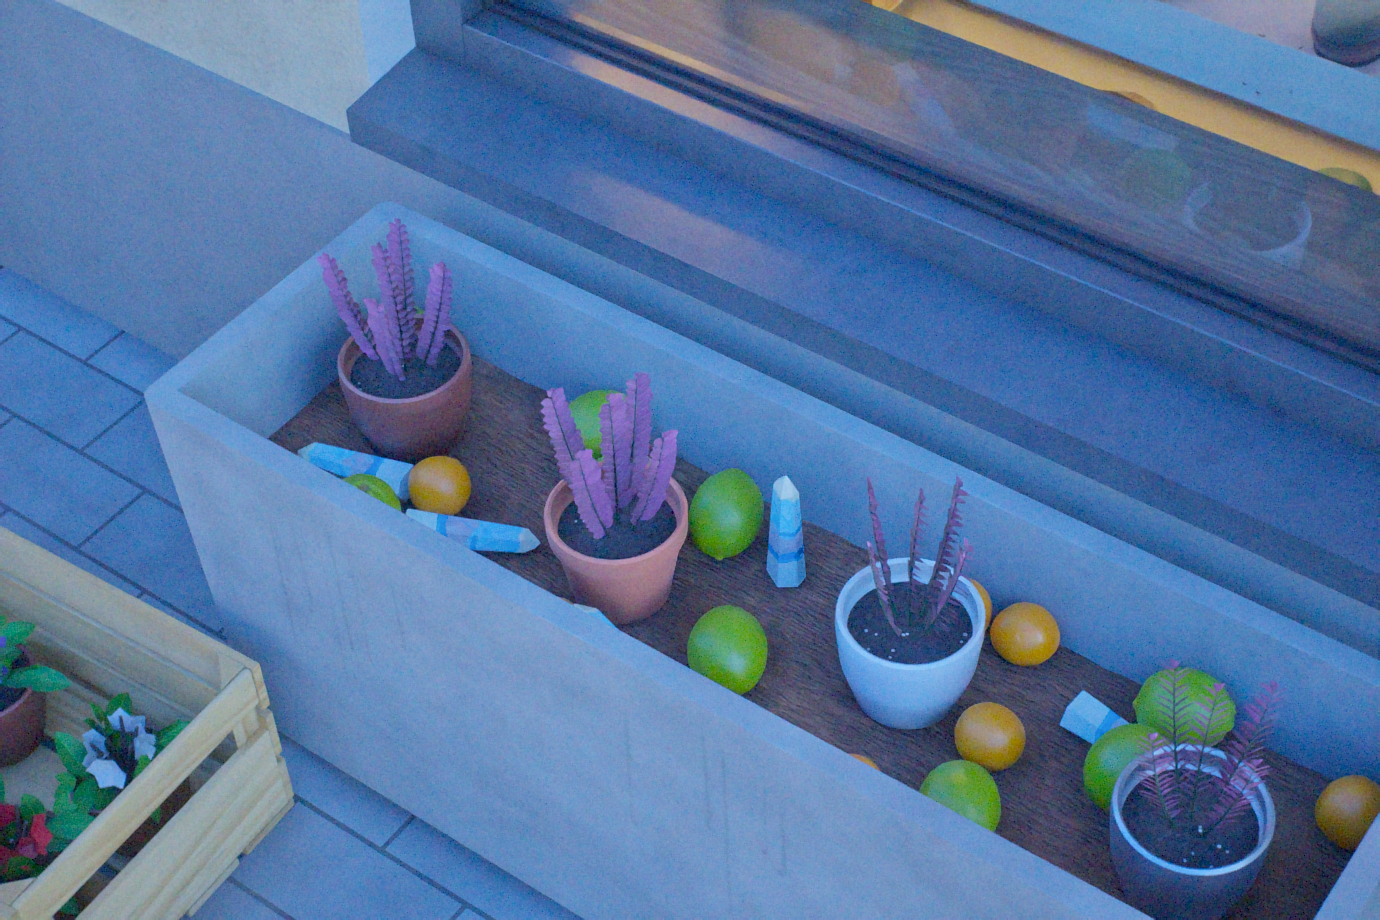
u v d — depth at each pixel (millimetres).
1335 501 1598
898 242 1785
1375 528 1581
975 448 1774
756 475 1853
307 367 1940
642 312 1925
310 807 2061
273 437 1933
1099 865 1610
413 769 1951
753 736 1558
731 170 1852
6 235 2554
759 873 1683
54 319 2539
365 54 1951
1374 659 1586
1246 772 1549
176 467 1850
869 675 1639
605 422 1661
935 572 1654
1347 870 1464
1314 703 1618
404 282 1852
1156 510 1693
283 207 2166
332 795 2070
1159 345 1684
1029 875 1468
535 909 1979
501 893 1991
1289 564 1604
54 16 2204
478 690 1774
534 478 1889
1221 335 1646
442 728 1860
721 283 1793
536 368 1951
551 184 1875
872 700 1664
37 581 2052
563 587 1806
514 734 1785
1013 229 1736
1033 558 1708
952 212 1752
